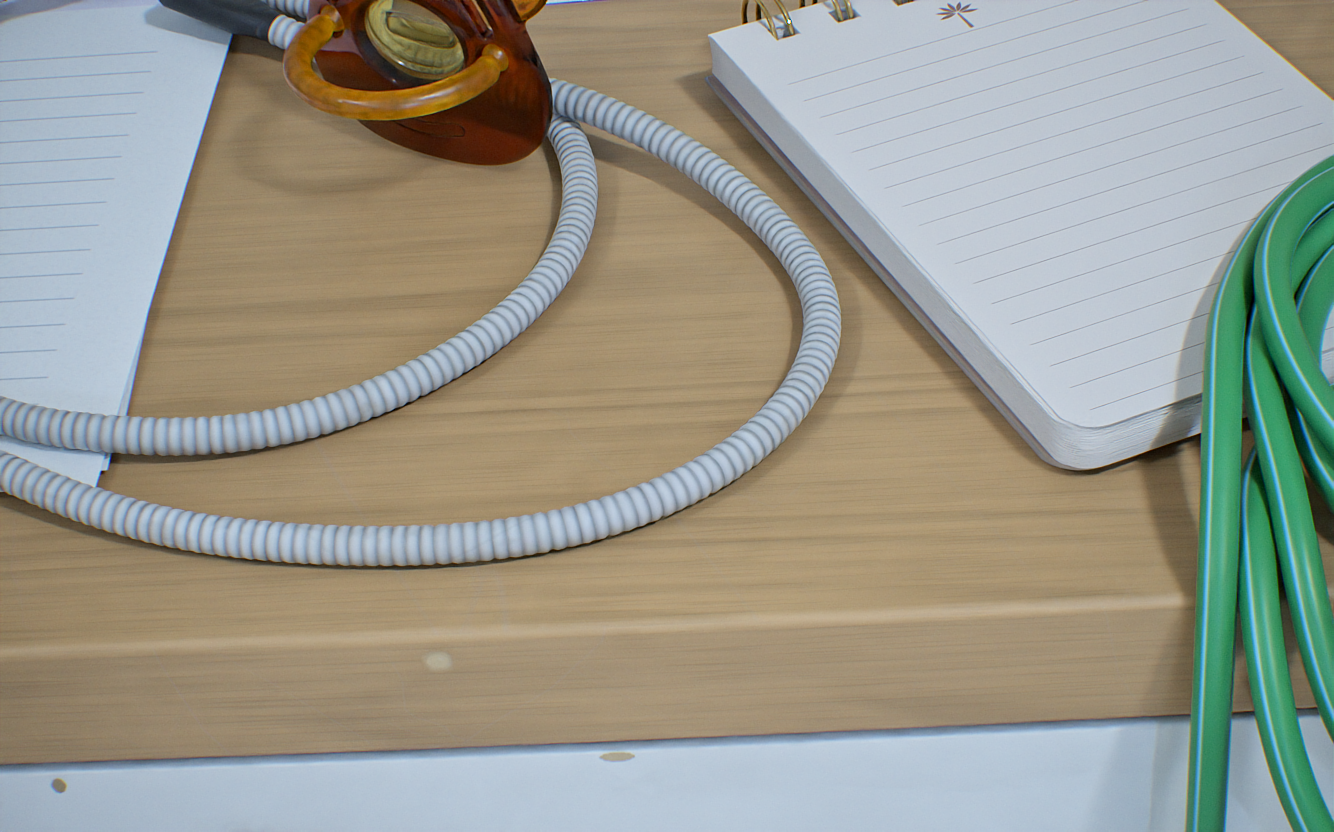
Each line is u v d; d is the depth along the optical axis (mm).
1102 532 500
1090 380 514
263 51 645
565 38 639
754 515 511
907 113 580
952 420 527
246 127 621
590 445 529
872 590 494
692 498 511
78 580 511
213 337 564
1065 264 540
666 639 493
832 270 565
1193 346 519
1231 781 511
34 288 578
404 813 519
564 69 629
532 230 583
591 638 493
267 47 646
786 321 554
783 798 515
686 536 508
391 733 506
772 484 517
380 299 569
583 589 499
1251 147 564
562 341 554
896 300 556
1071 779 511
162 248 585
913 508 509
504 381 546
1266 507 489
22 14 663
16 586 511
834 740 508
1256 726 504
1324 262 523
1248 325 514
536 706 502
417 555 503
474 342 546
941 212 554
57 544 519
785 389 526
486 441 533
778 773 512
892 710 501
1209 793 490
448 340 546
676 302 561
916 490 513
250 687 501
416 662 497
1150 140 568
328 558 505
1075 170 562
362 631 496
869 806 516
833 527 507
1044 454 514
